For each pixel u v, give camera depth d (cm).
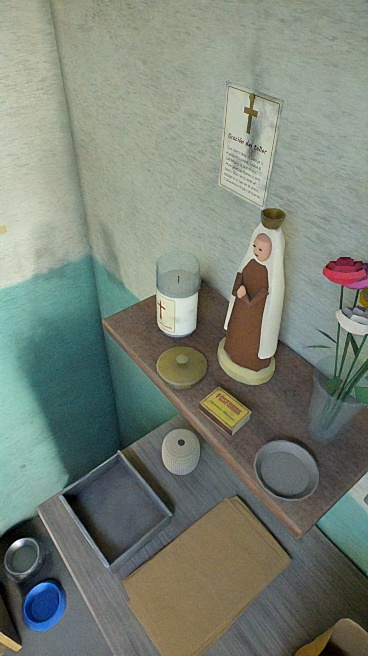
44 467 153.1
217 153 55.8
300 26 39.5
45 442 144.8
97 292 119.5
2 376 115.2
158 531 74.3
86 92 76.2
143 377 119.5
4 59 73.6
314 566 71.6
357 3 34.8
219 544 72.3
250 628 65.2
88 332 126.8
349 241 45.4
